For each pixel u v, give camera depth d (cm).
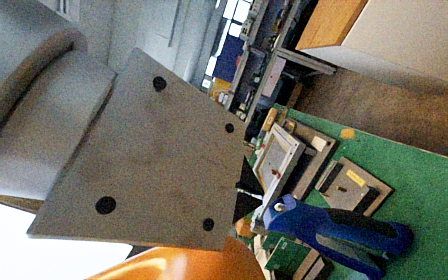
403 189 27.6
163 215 7.4
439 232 22.4
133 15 265.5
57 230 5.3
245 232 77.1
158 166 7.6
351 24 60.6
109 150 6.5
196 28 524.6
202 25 691.5
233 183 10.3
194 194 8.5
